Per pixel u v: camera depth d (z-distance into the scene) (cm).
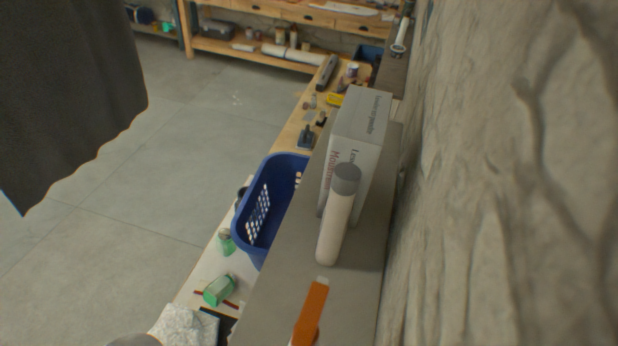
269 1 344.3
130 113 95.0
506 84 32.6
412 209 61.4
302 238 78.3
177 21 414.5
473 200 32.9
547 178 21.4
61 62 70.9
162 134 315.3
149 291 205.9
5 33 58.6
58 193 254.8
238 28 447.2
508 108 30.5
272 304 66.4
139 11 440.5
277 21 425.1
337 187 59.1
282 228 79.9
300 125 208.7
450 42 69.2
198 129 325.2
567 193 19.0
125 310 196.5
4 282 202.6
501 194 27.2
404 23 171.8
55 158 75.4
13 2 59.0
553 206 20.0
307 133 187.4
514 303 21.3
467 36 55.1
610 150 16.6
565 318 16.6
